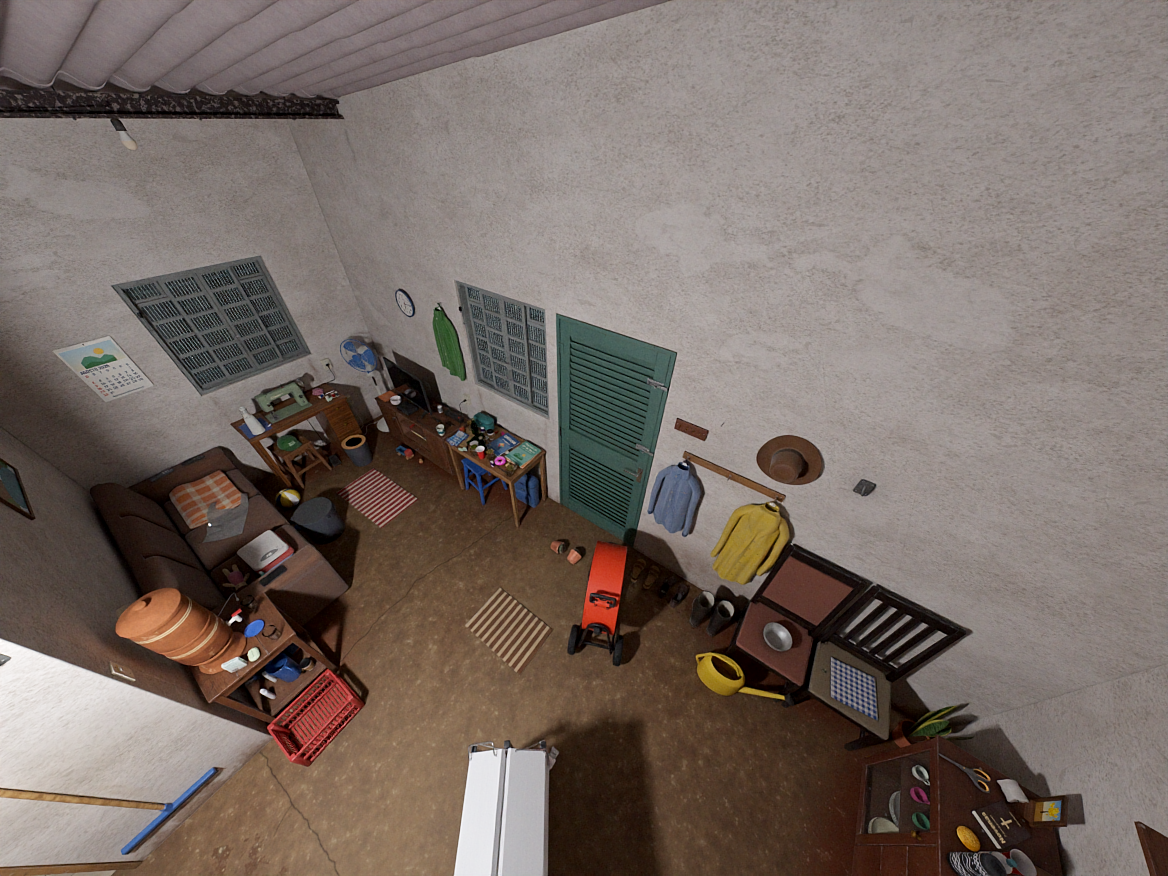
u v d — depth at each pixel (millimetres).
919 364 1503
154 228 2765
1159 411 1204
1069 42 961
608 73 1590
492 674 2722
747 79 1350
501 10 1341
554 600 3142
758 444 2136
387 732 2457
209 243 3028
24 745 1416
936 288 1354
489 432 3500
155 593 1827
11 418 2592
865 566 2156
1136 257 1075
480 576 3290
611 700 2616
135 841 1904
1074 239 1121
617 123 1673
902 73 1142
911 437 1661
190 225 2904
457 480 4133
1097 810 1542
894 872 1734
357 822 2146
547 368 2894
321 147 3028
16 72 1657
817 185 1393
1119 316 1149
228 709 2197
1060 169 1070
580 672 2743
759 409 2016
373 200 3003
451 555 3439
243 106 2307
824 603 2361
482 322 3141
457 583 3237
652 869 2035
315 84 2323
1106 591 1545
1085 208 1081
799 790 2286
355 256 3641
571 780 2299
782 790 2285
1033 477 1484
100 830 1772
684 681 2713
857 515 2014
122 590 2232
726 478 2410
